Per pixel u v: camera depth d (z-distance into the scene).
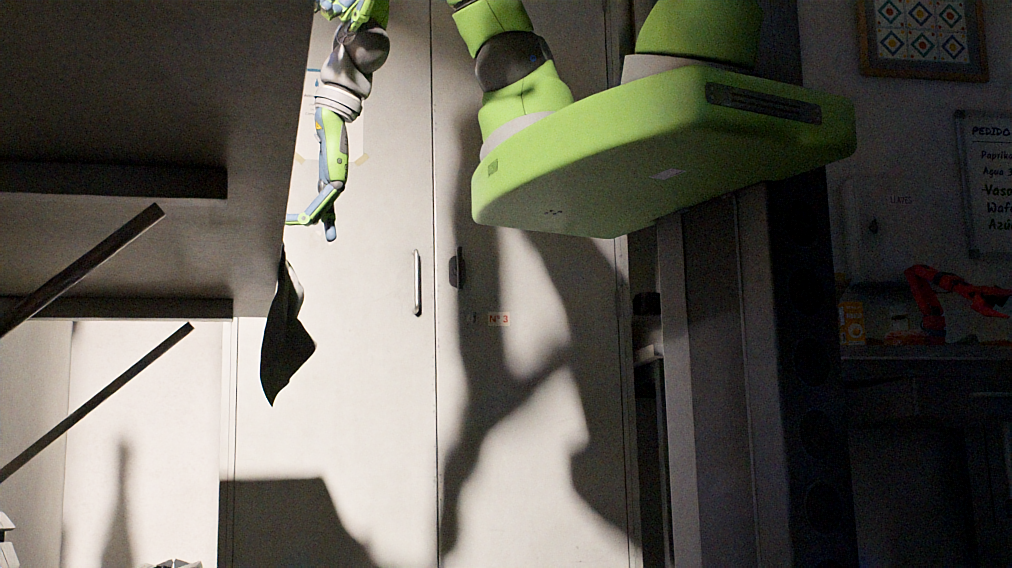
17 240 1.367
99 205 1.225
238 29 0.793
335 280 2.539
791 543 1.499
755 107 1.394
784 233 1.590
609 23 2.802
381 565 2.444
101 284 1.632
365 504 2.461
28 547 2.362
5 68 0.853
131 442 2.858
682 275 1.720
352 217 2.575
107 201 1.094
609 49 2.788
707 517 1.635
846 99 1.484
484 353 2.579
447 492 2.502
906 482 3.275
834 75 3.480
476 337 2.582
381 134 2.626
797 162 1.502
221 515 2.396
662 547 3.089
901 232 3.325
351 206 2.579
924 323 3.083
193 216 1.279
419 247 2.594
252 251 1.455
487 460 2.534
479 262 2.617
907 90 3.523
